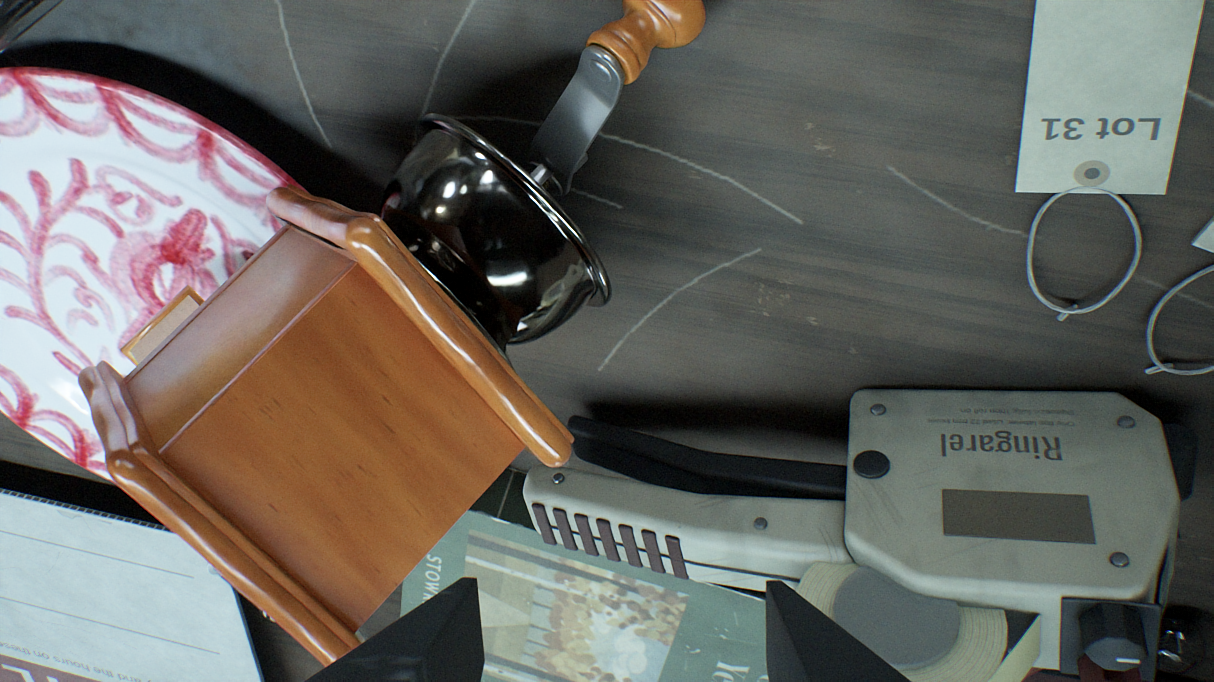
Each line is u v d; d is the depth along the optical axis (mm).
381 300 337
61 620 722
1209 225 362
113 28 443
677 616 521
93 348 557
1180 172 356
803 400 459
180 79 449
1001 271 396
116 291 525
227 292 395
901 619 371
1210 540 443
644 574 509
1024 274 394
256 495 328
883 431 423
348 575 343
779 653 104
